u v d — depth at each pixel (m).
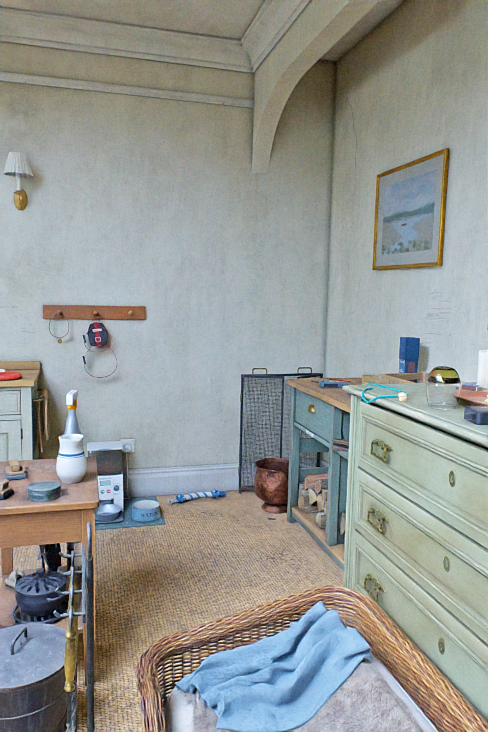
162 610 2.336
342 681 1.340
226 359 3.684
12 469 1.976
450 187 2.530
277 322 3.743
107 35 3.229
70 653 1.164
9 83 3.180
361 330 3.352
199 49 3.374
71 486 1.924
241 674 1.408
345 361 3.561
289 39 2.917
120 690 1.864
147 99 3.376
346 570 1.945
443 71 2.571
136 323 3.510
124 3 2.964
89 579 1.297
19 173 3.128
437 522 1.440
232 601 2.416
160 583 2.552
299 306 3.770
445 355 2.577
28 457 3.002
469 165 2.405
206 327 3.626
